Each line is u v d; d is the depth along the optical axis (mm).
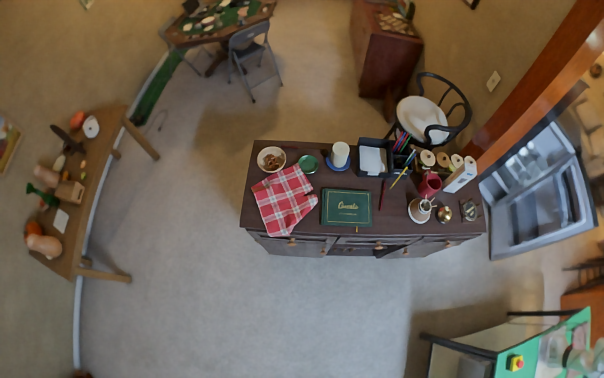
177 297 1528
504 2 592
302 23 3064
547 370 457
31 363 542
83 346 1167
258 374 1299
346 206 943
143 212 1817
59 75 1081
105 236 1695
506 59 714
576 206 733
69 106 1300
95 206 1798
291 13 3241
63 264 871
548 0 342
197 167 2007
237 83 2454
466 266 1615
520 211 1329
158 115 2298
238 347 1391
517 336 1079
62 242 931
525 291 1433
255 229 933
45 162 1103
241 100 2335
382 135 2151
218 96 2374
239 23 1741
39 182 1044
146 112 2281
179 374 1235
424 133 1089
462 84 1160
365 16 1782
